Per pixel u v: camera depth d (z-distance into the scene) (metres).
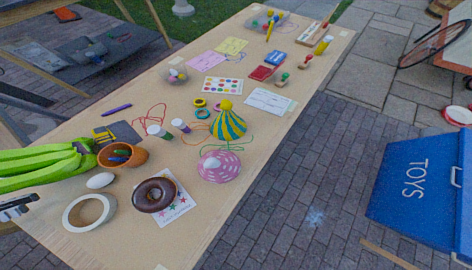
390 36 1.915
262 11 0.778
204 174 0.332
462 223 0.578
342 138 1.203
